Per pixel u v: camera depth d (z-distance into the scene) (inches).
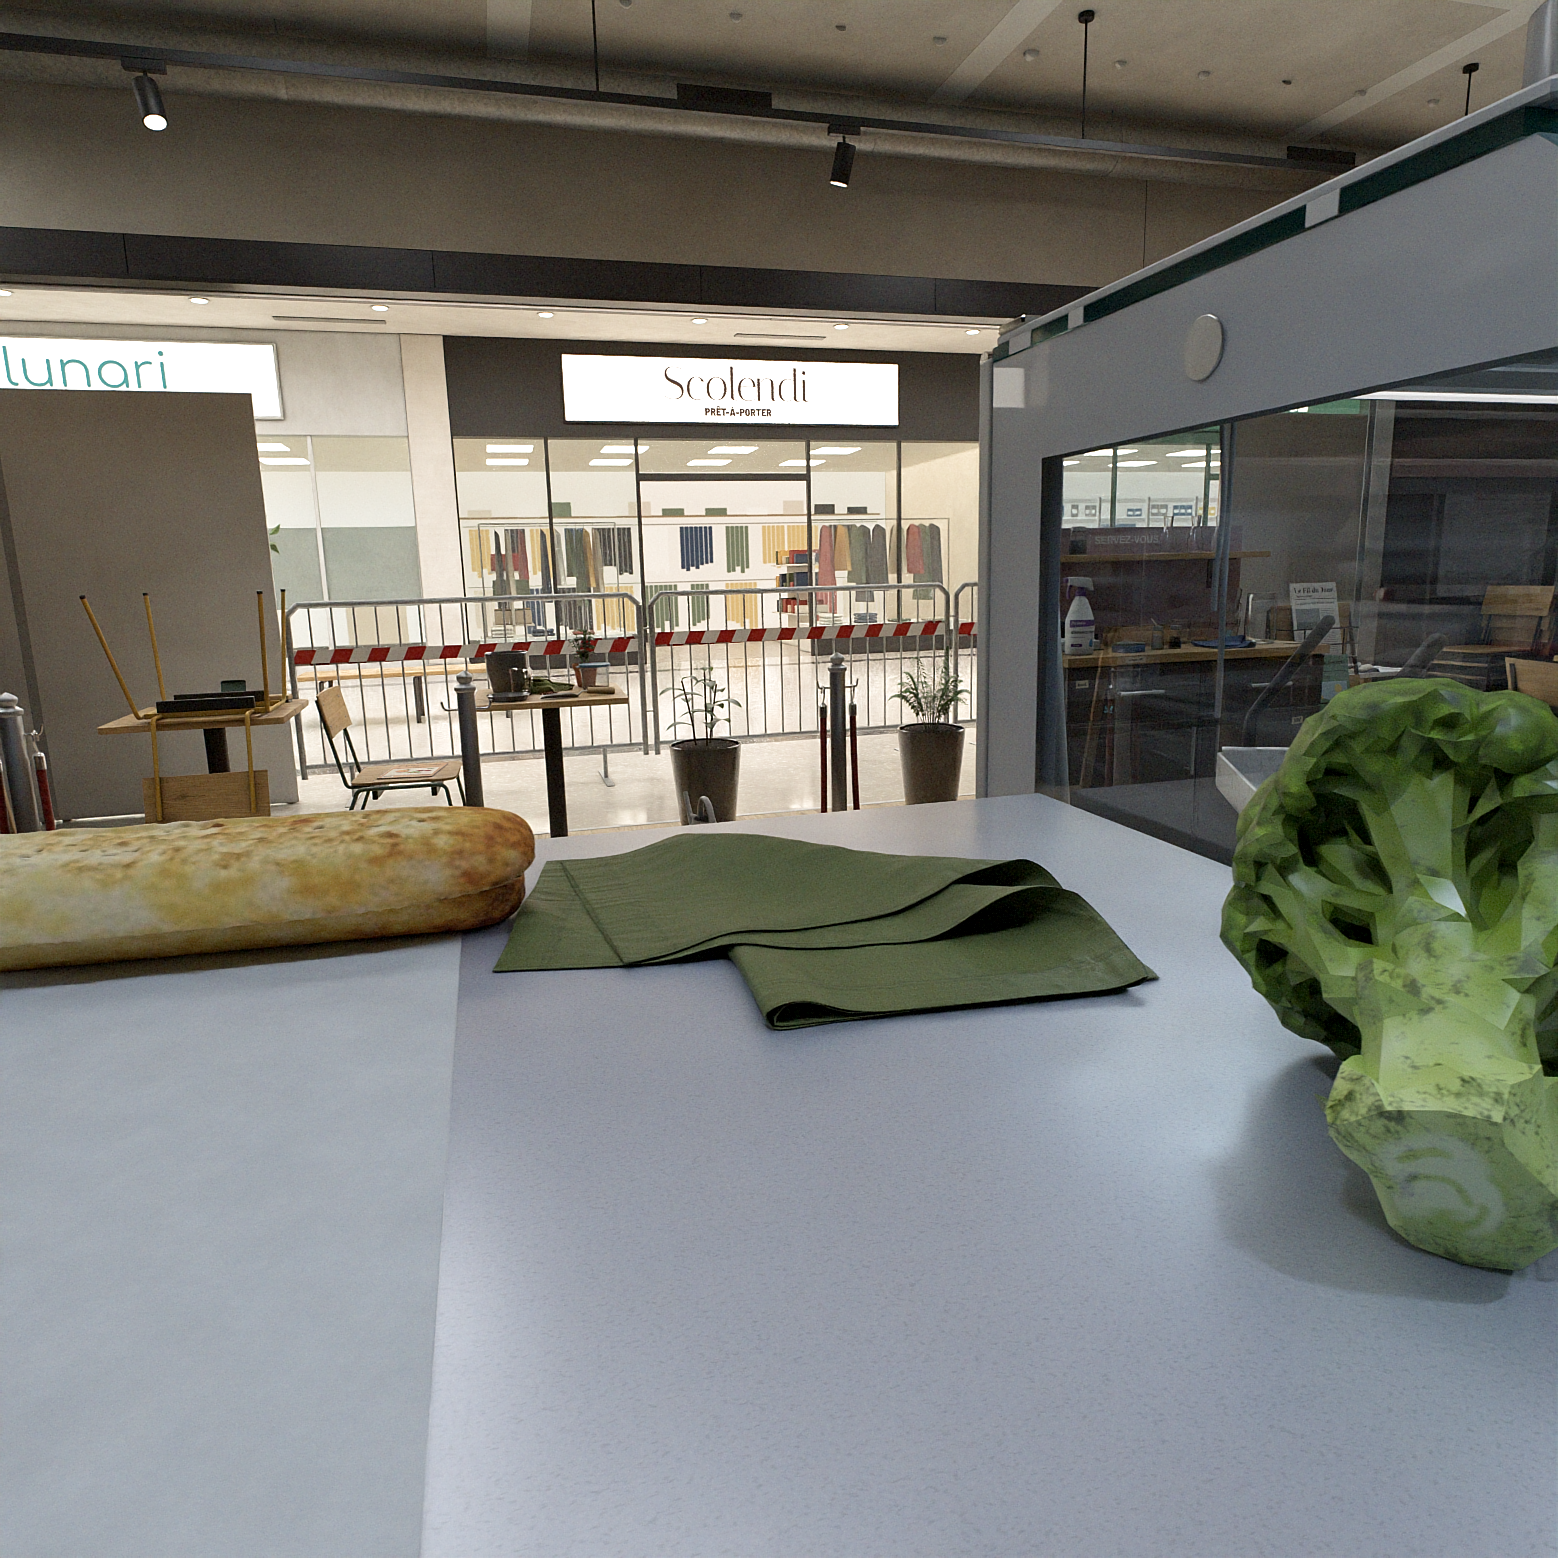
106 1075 15.35
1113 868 24.47
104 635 208.87
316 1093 14.64
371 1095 14.55
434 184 169.38
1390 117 193.90
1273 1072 14.56
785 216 185.63
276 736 221.09
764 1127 13.46
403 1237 11.38
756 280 186.21
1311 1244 10.89
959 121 176.03
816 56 165.24
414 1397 9.15
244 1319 10.17
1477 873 12.58
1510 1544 7.54
